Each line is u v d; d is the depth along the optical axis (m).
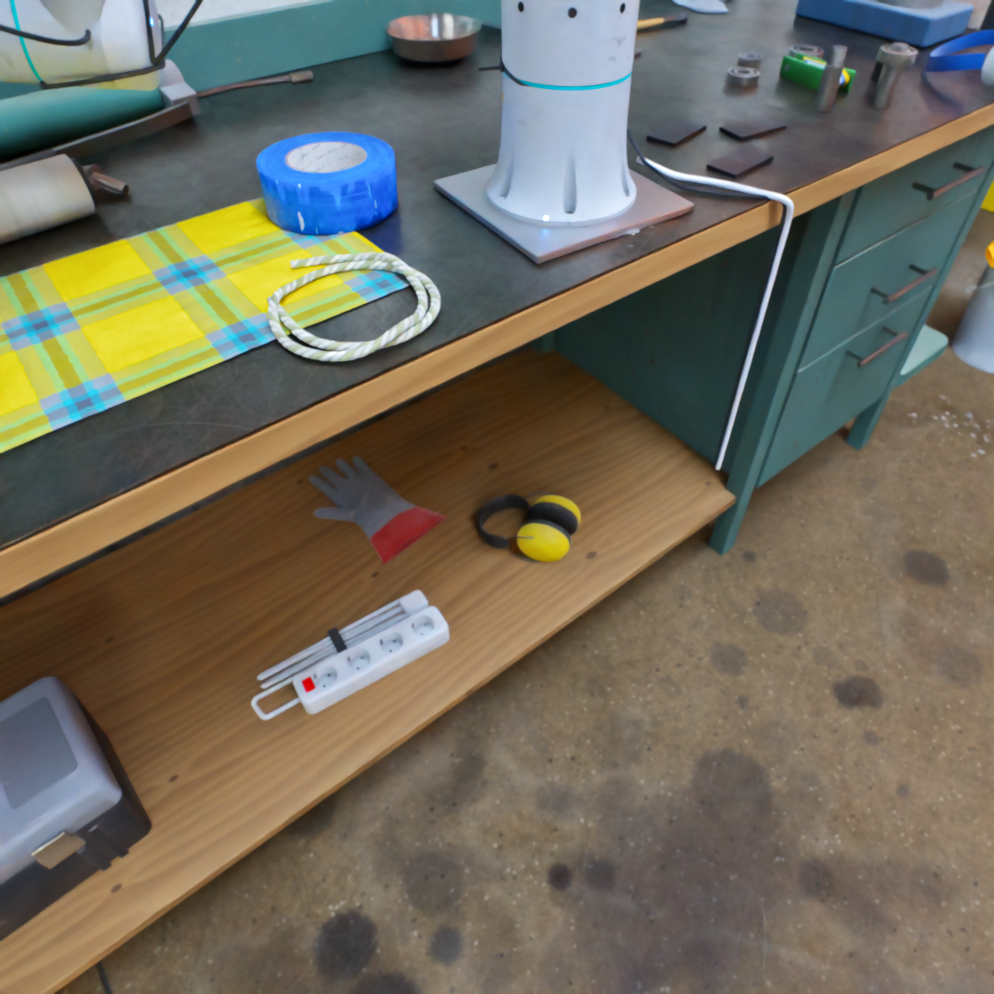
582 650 1.390
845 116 0.943
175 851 0.962
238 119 0.921
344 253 0.675
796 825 1.167
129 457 0.486
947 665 1.372
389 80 1.028
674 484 1.448
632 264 0.679
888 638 1.413
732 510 1.453
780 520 1.624
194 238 0.696
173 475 0.484
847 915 1.076
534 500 1.415
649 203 0.737
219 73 0.996
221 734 1.077
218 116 0.929
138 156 0.839
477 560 1.311
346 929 1.057
